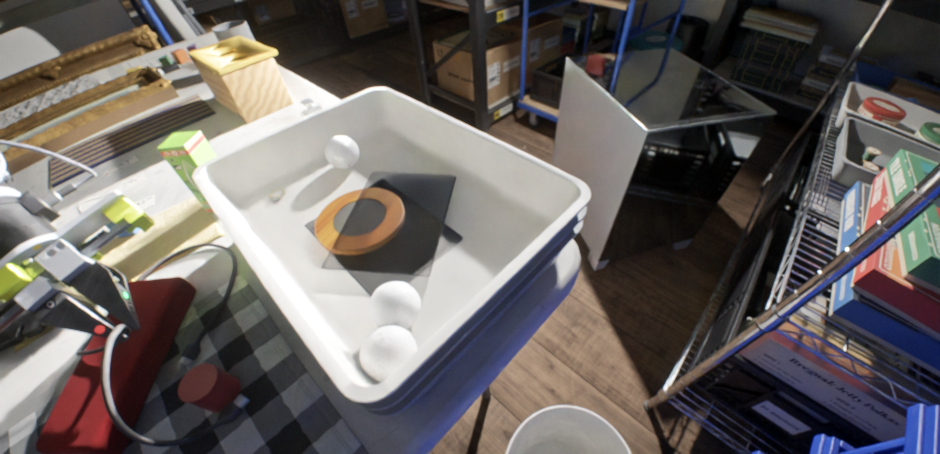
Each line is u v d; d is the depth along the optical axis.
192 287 0.349
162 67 0.851
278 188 0.411
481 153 0.389
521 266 0.255
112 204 0.257
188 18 1.108
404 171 0.427
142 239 0.413
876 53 1.725
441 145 0.434
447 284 0.312
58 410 0.240
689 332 1.089
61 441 0.224
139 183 0.497
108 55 0.941
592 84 0.983
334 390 0.289
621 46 1.298
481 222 0.364
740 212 1.464
